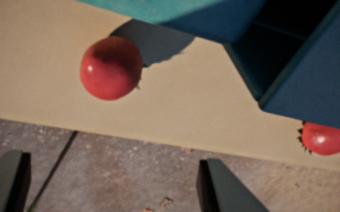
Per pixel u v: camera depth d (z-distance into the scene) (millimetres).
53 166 1327
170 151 1427
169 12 102
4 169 124
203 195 131
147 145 1380
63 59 197
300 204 1861
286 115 113
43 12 180
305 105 113
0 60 188
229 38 112
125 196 1510
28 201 1395
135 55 184
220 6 105
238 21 109
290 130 273
